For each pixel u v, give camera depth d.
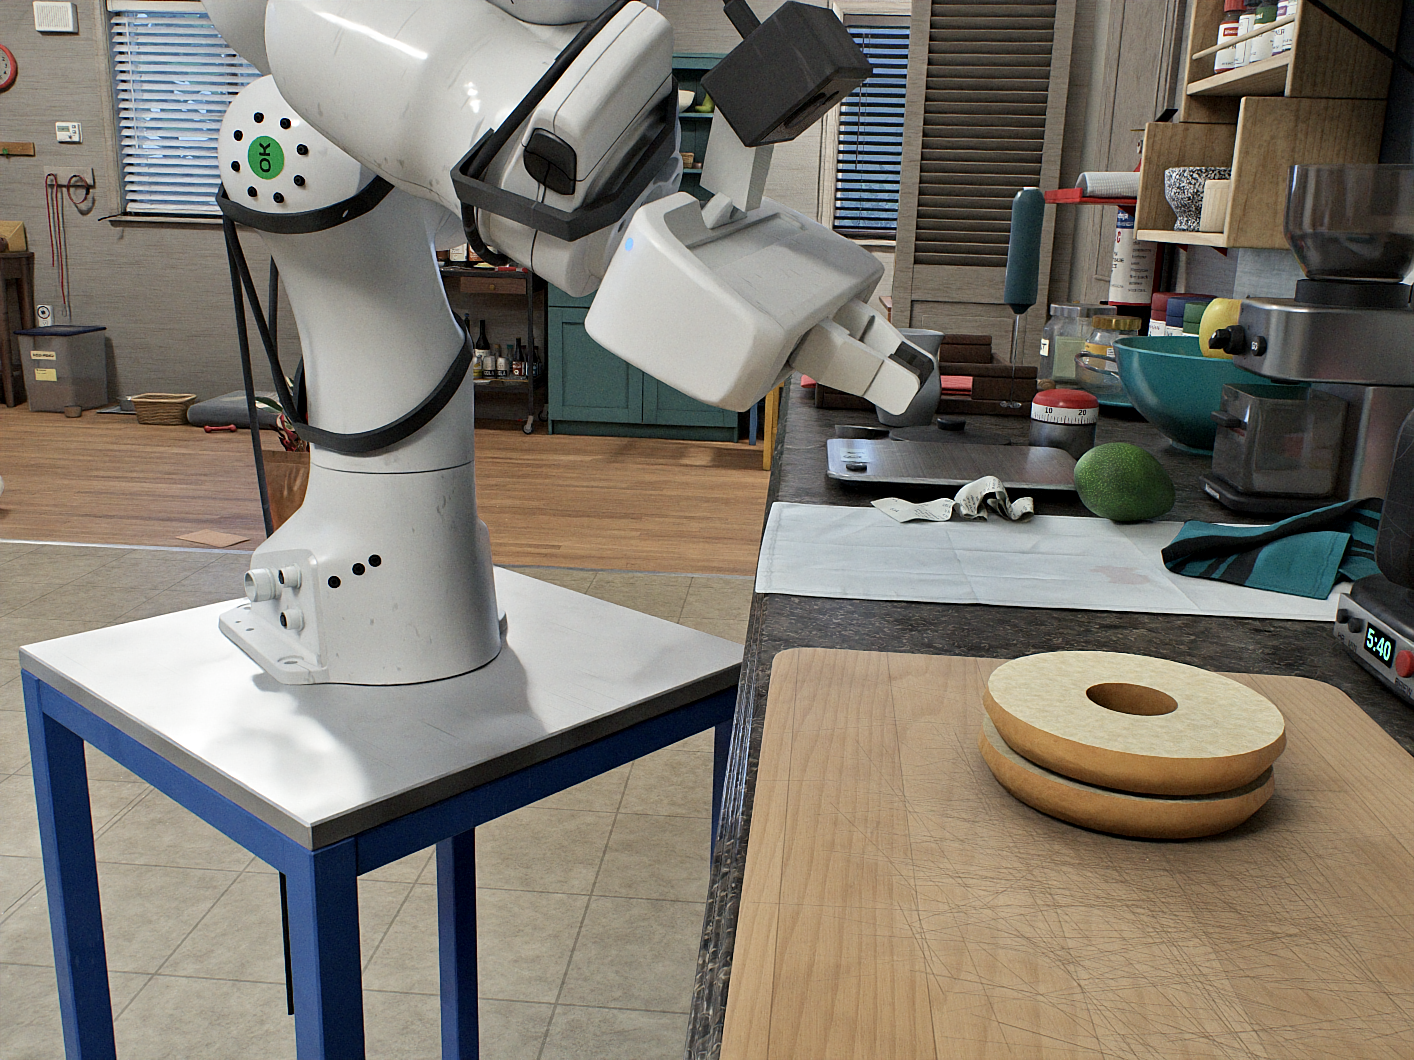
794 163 6.370
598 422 6.395
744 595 3.838
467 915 1.229
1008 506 0.948
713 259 0.483
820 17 0.487
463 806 0.729
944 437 1.223
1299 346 0.946
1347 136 1.358
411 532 0.831
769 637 0.676
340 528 0.831
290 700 0.809
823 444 1.245
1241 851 0.423
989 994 0.341
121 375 6.922
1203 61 1.720
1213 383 1.177
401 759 0.729
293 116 0.697
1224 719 0.440
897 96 6.295
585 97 0.454
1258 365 0.976
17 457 5.477
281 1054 1.724
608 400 6.310
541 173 0.486
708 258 0.481
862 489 1.039
